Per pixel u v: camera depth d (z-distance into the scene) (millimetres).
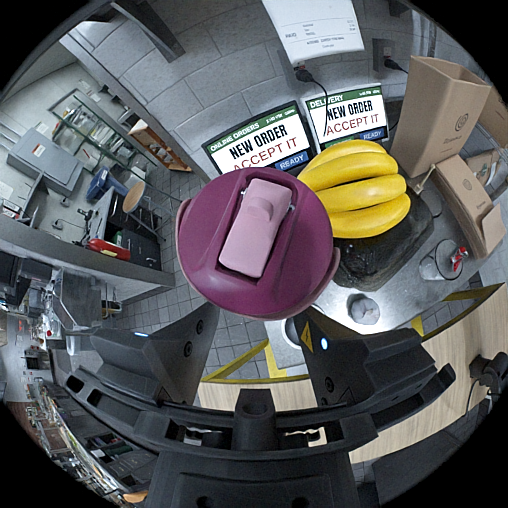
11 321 2049
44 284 802
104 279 1061
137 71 206
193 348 75
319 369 69
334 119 332
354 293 317
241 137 360
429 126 179
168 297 1622
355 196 179
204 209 74
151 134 1447
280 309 64
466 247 215
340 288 332
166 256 1794
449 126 153
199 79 278
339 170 193
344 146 202
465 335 188
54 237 637
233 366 598
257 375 1112
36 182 724
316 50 79
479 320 173
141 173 2211
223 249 63
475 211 186
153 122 335
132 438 1189
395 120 381
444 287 230
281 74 301
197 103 335
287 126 349
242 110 385
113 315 1910
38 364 2270
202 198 75
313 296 78
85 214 1376
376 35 155
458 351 185
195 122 382
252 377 1118
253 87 328
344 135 359
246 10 138
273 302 62
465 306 628
